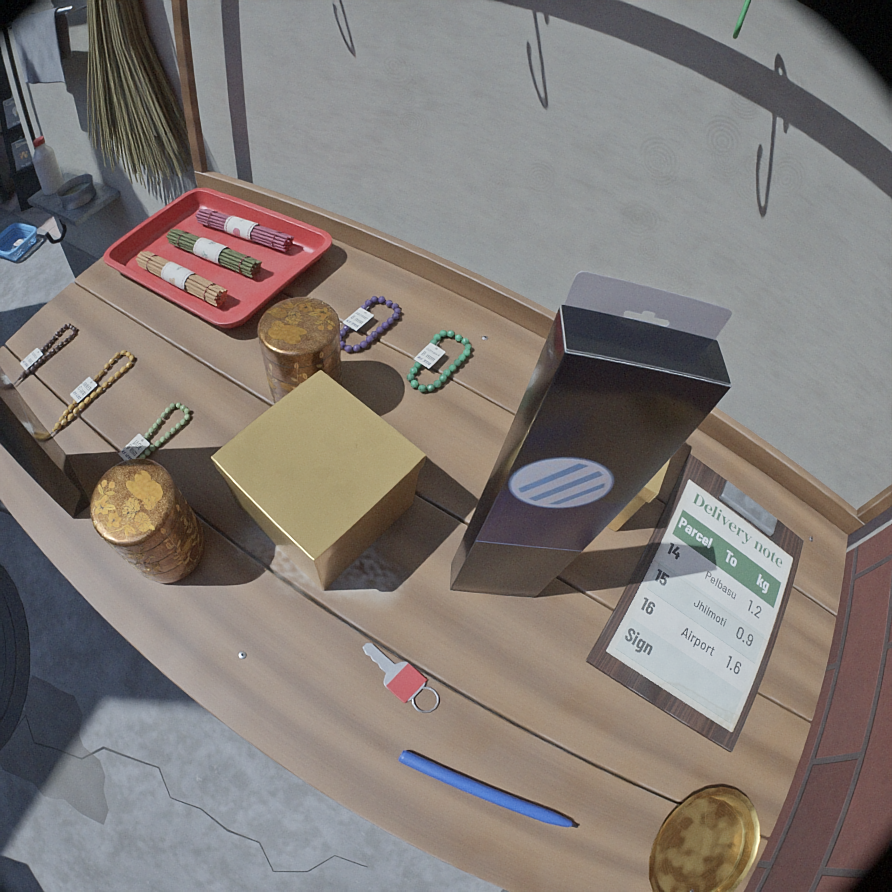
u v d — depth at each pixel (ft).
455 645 1.216
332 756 1.062
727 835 0.980
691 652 1.226
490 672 1.191
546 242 1.573
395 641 1.209
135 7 1.350
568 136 1.241
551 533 0.936
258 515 1.182
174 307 1.655
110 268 1.744
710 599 1.303
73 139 2.399
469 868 0.951
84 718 2.918
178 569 1.160
